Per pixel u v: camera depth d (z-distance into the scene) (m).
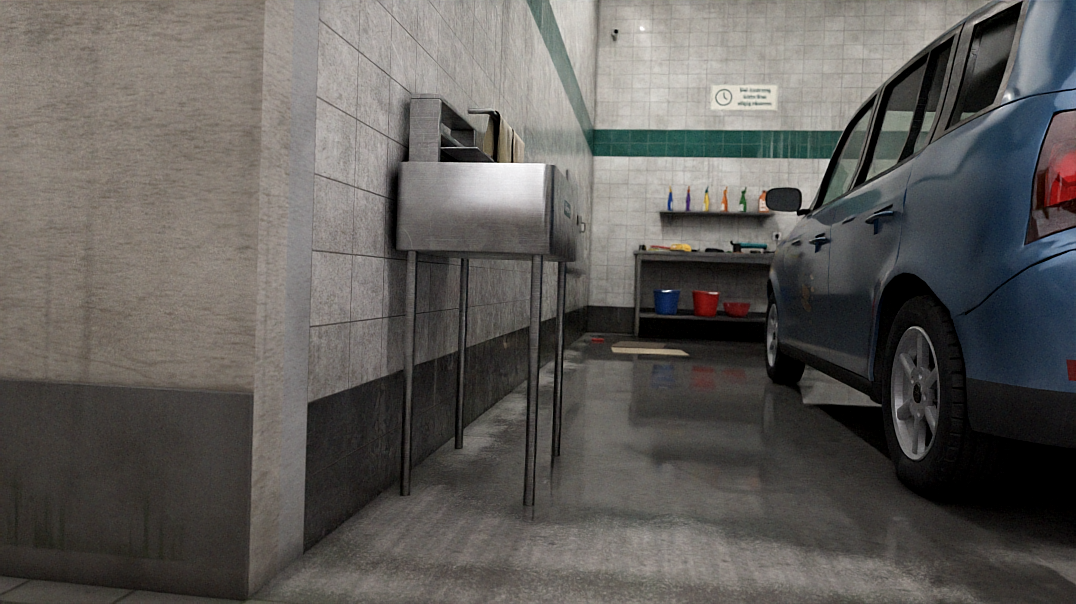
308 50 1.396
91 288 1.287
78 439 1.281
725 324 7.970
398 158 1.913
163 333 1.269
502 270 3.335
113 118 1.277
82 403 1.279
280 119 1.301
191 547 1.253
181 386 1.265
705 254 7.375
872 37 7.724
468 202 1.805
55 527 1.289
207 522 1.249
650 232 8.071
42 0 1.294
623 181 8.106
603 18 8.115
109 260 1.282
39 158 1.298
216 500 1.246
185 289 1.262
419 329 2.145
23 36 1.300
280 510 1.354
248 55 1.241
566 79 5.464
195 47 1.254
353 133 1.620
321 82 1.455
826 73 7.793
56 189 1.294
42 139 1.297
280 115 1.300
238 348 1.250
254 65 1.239
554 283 5.214
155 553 1.263
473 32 2.645
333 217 1.534
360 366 1.710
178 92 1.259
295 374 1.393
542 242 1.781
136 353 1.276
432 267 2.251
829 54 7.786
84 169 1.286
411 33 1.977
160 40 1.263
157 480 1.261
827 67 7.791
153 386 1.273
